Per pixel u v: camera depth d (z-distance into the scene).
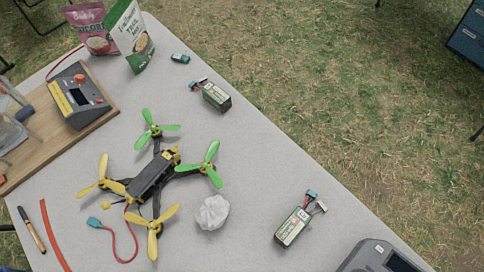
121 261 0.526
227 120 0.674
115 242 0.549
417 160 1.373
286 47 1.791
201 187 0.596
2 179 0.603
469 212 1.229
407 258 0.465
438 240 1.183
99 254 0.539
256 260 0.521
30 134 0.618
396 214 1.254
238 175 0.605
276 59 1.746
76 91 0.668
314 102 1.575
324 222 0.548
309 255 0.520
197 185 0.599
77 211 0.584
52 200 0.598
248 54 1.780
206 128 0.667
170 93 0.723
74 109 0.623
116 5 0.624
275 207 0.567
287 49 1.782
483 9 1.390
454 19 1.865
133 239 0.551
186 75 0.750
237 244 0.537
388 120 1.493
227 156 0.628
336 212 0.556
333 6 1.966
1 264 1.221
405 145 1.417
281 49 1.785
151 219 0.569
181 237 0.549
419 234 1.203
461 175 1.319
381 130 1.467
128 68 0.775
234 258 0.525
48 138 0.661
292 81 1.656
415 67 1.662
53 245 0.548
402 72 1.647
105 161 0.601
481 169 1.325
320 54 1.747
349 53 1.739
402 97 1.560
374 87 1.603
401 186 1.315
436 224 1.217
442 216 1.232
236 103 0.697
